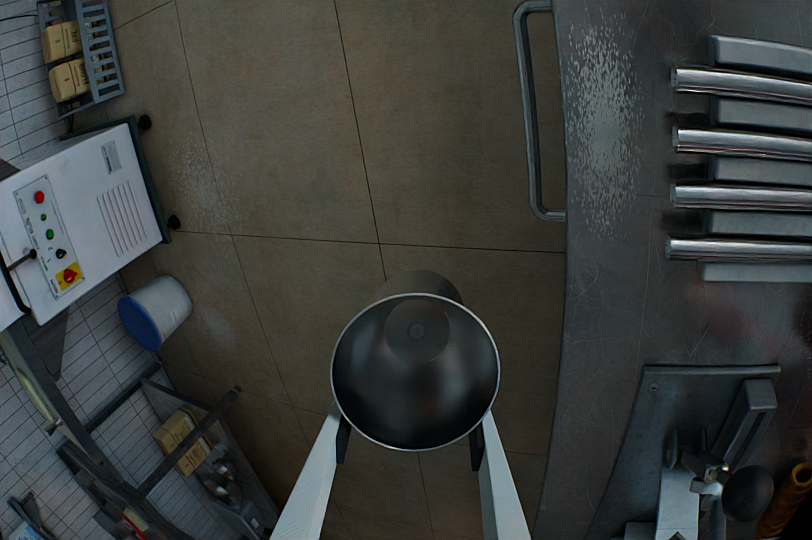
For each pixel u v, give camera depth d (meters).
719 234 0.238
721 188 0.215
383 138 1.287
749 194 0.206
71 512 1.767
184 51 1.446
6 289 1.097
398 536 2.371
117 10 1.499
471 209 1.268
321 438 0.111
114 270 1.534
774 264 0.216
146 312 1.822
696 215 0.252
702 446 0.282
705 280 0.245
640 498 0.362
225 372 2.221
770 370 0.252
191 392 2.540
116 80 1.606
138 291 1.907
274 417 2.218
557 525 0.446
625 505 0.375
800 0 0.155
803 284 0.224
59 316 1.336
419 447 0.114
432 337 0.168
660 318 0.293
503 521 0.082
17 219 1.152
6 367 1.592
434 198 1.302
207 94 1.483
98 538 1.885
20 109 1.664
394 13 1.112
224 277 1.861
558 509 0.431
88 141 1.403
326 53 1.241
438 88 1.157
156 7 1.413
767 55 0.171
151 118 1.656
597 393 0.344
